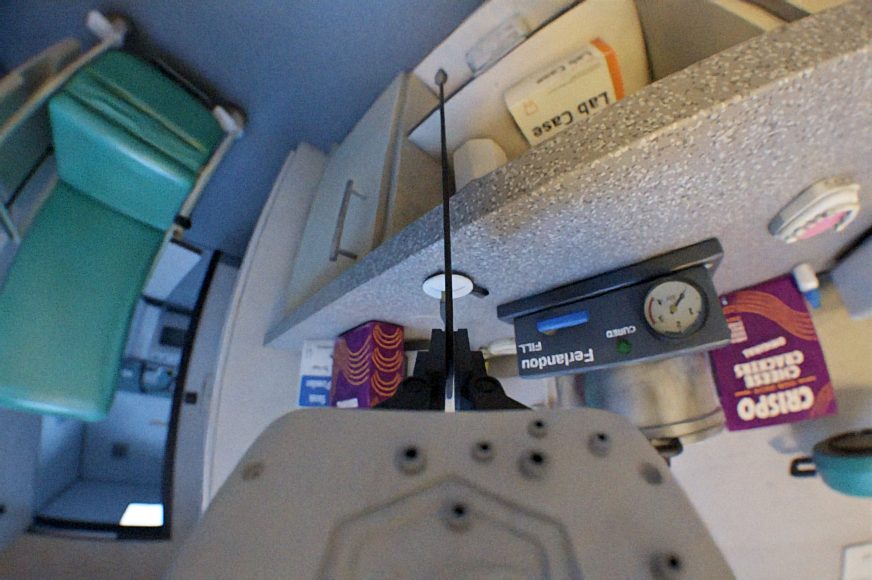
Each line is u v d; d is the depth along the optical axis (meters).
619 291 0.221
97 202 0.563
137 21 0.358
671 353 0.175
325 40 0.602
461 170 0.481
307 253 0.658
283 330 0.474
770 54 0.052
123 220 0.656
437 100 0.676
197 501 1.109
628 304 0.212
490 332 0.451
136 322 2.317
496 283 0.259
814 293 0.174
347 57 0.664
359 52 0.653
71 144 0.337
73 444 1.504
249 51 0.580
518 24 0.435
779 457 0.230
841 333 0.196
